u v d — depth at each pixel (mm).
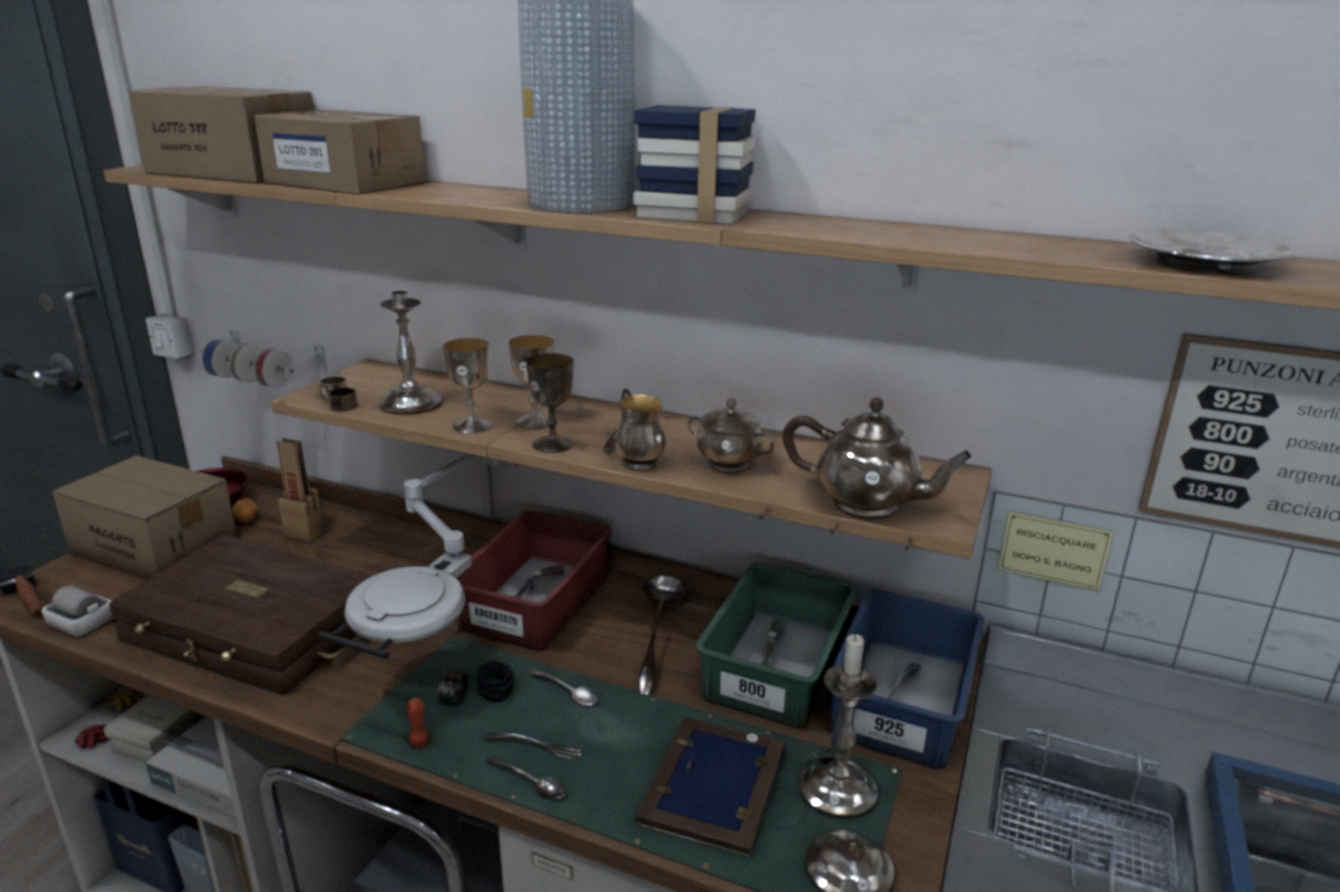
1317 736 1354
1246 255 1108
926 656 1530
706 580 1686
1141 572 1385
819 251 1218
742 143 1253
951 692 1447
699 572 1686
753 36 1327
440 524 1501
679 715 1393
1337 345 1184
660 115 1268
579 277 1588
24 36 1889
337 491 1987
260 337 1947
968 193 1291
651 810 1201
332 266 1797
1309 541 1275
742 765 1279
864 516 1264
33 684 1757
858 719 1320
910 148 1299
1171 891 1103
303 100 1632
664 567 1713
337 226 1755
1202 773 1304
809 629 1594
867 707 1305
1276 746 1356
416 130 1560
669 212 1320
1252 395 1235
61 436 2357
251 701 1410
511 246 1619
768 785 1245
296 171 1524
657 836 1182
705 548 1695
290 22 1627
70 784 1868
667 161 1291
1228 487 1290
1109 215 1232
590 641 1563
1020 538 1438
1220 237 1167
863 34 1268
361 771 1320
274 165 1544
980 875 1139
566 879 1259
